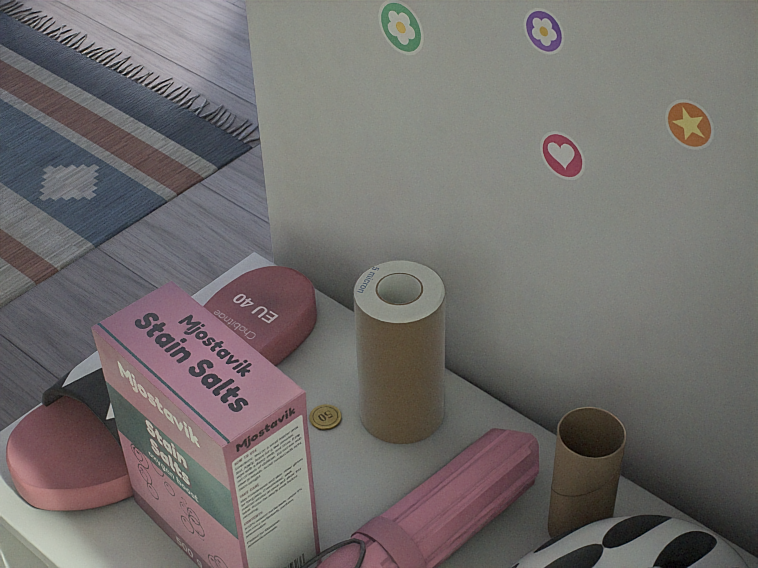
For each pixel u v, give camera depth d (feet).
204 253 5.855
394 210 3.108
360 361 2.934
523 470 2.840
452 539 2.718
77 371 2.995
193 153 6.392
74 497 2.877
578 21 2.390
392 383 2.901
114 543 2.865
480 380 3.246
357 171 3.126
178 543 2.839
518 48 2.533
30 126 6.600
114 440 2.990
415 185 2.998
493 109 2.676
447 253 3.054
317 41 2.960
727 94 2.246
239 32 7.240
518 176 2.735
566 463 2.634
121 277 5.751
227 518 2.500
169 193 6.162
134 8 7.465
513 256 2.890
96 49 7.141
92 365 2.983
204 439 2.373
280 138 3.279
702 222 2.446
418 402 2.952
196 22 7.332
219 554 2.652
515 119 2.647
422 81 2.783
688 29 2.229
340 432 3.085
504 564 2.796
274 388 2.424
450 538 2.719
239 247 5.879
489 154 2.761
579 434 2.742
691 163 2.386
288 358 3.272
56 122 6.620
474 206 2.890
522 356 3.069
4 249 5.892
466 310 3.125
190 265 5.798
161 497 2.767
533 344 3.014
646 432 2.901
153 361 2.485
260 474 2.453
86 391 2.938
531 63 2.530
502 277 2.959
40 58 7.071
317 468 3.006
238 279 3.354
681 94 2.316
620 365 2.838
